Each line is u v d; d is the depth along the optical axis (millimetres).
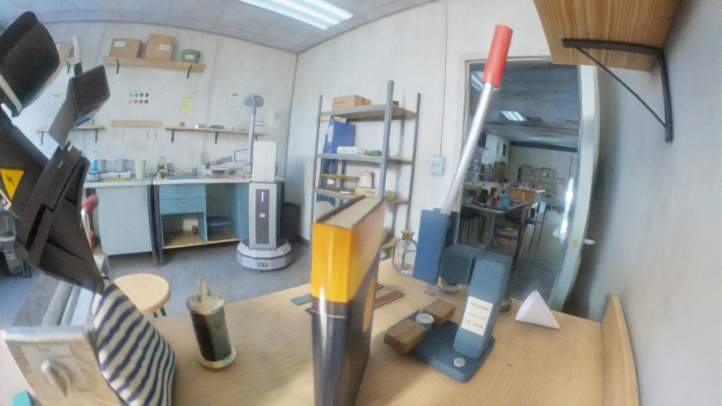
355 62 2618
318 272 162
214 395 214
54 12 686
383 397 260
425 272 363
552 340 352
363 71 2541
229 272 2329
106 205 1609
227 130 2772
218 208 3044
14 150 52
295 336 367
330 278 160
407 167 2236
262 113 3268
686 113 138
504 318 444
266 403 226
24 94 54
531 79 3854
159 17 1788
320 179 3018
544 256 3559
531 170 11262
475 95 5632
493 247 3985
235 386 239
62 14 811
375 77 2432
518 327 408
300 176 3425
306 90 3285
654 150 270
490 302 294
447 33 1850
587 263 980
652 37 164
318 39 2937
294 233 3442
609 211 678
